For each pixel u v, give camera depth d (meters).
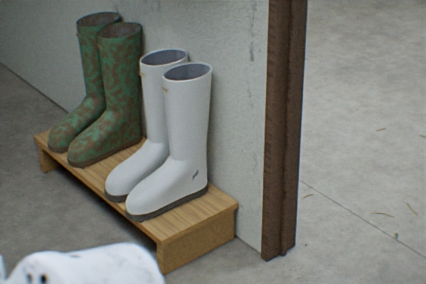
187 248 2.449
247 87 2.351
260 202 2.442
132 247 0.629
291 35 2.217
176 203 2.487
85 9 2.971
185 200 2.509
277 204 2.419
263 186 2.391
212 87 2.483
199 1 2.424
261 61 2.272
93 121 2.811
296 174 2.433
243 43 2.314
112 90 2.688
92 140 2.684
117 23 2.711
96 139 2.688
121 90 2.693
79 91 3.171
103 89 2.801
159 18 2.612
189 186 2.502
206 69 2.446
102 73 2.687
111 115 2.724
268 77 2.248
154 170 2.554
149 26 2.669
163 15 2.590
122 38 2.615
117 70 2.657
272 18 2.173
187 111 2.386
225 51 2.388
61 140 2.751
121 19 2.794
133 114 2.760
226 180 2.551
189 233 2.434
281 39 2.206
